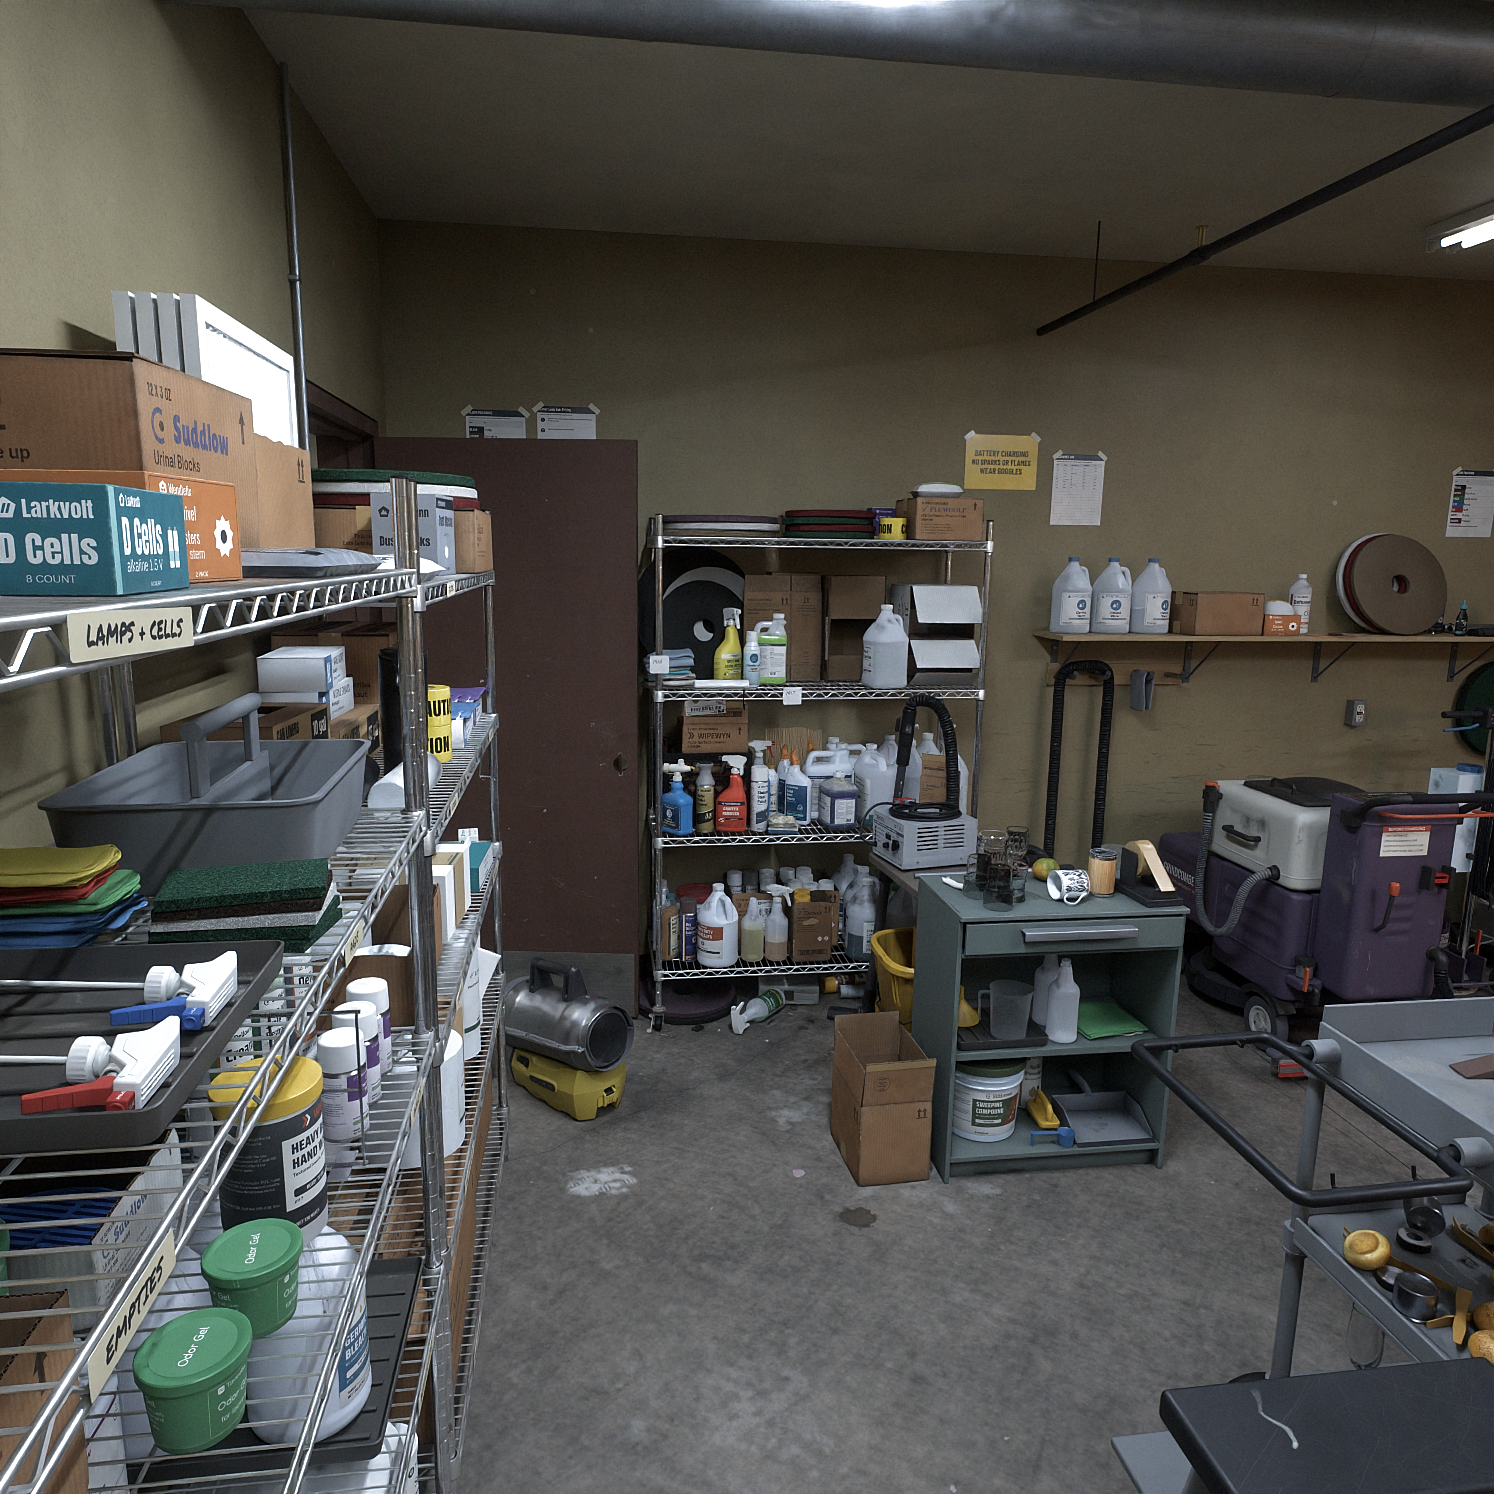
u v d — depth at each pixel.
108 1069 0.716
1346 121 2.748
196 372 1.500
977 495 4.154
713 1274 2.555
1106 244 3.861
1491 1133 1.442
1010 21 1.905
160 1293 1.043
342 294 3.148
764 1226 2.740
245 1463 1.295
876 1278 2.549
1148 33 1.942
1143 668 4.367
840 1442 2.078
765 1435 2.092
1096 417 4.163
